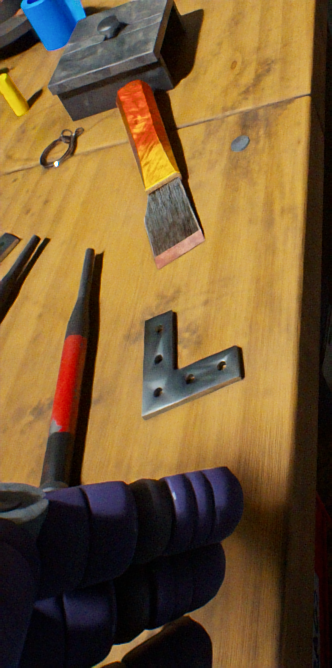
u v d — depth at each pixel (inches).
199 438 12.16
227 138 18.67
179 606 5.34
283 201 16.02
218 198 16.91
